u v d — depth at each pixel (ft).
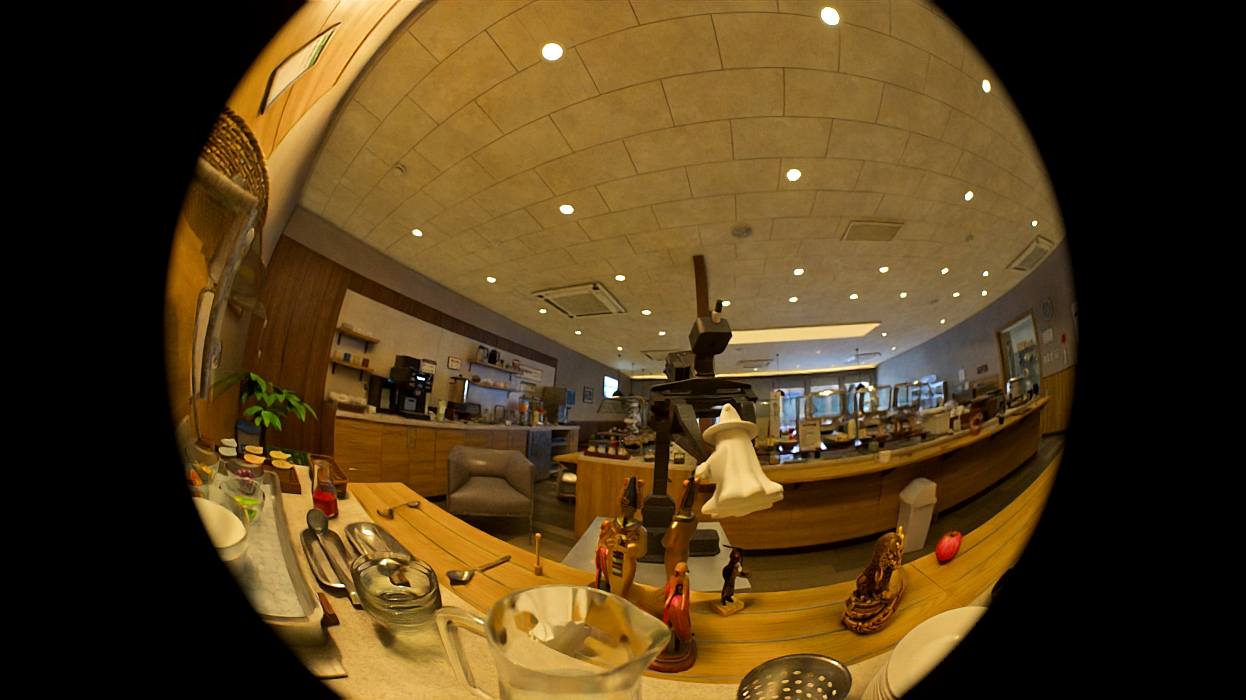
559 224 6.832
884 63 1.339
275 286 3.627
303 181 3.220
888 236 5.232
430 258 8.260
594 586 1.322
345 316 6.258
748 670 0.497
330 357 5.655
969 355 8.295
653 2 1.754
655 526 2.276
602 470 7.086
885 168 3.346
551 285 10.424
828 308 10.612
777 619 0.835
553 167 4.947
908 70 1.123
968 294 6.222
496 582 1.249
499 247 7.827
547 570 1.547
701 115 3.601
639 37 2.339
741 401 1.108
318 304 5.255
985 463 2.383
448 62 2.318
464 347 11.538
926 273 6.180
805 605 0.875
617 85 3.184
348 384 6.226
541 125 3.921
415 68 2.188
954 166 2.096
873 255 6.288
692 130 3.936
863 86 1.993
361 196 4.731
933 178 2.797
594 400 24.032
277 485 0.628
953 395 9.673
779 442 6.279
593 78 3.057
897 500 3.893
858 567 3.127
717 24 1.951
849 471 4.261
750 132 3.740
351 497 1.394
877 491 4.277
